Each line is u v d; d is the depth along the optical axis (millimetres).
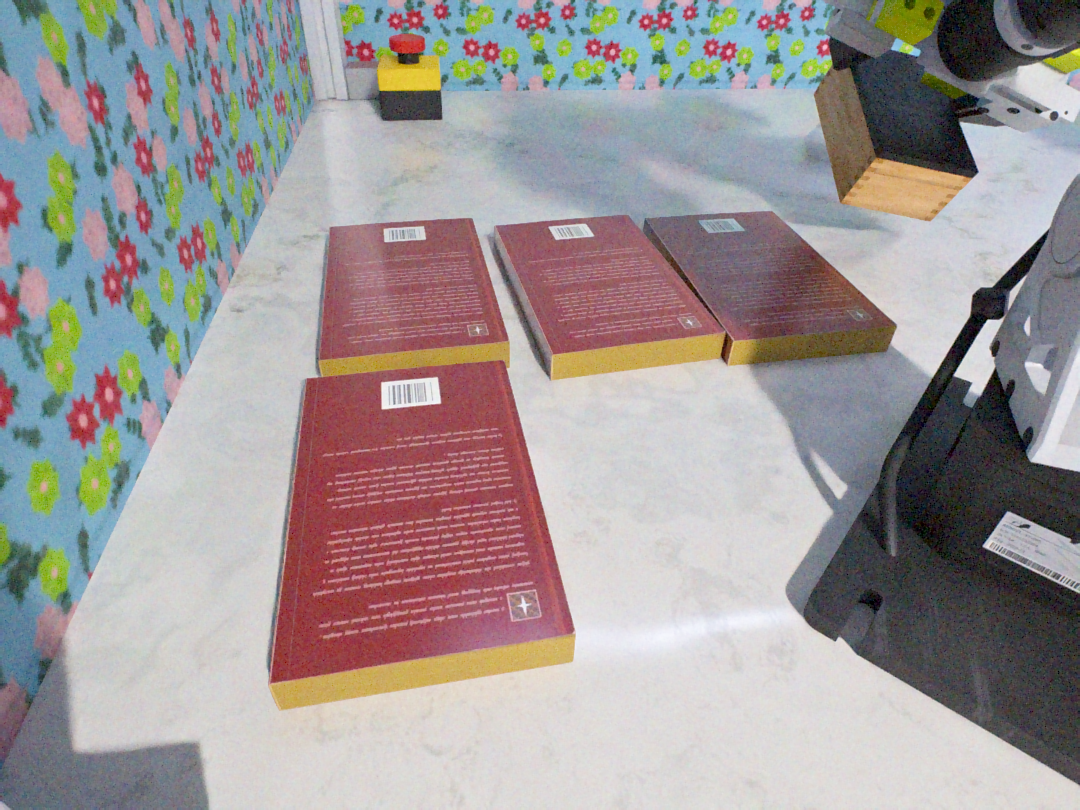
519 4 828
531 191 627
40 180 269
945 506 286
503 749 237
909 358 430
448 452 325
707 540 312
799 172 682
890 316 469
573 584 291
